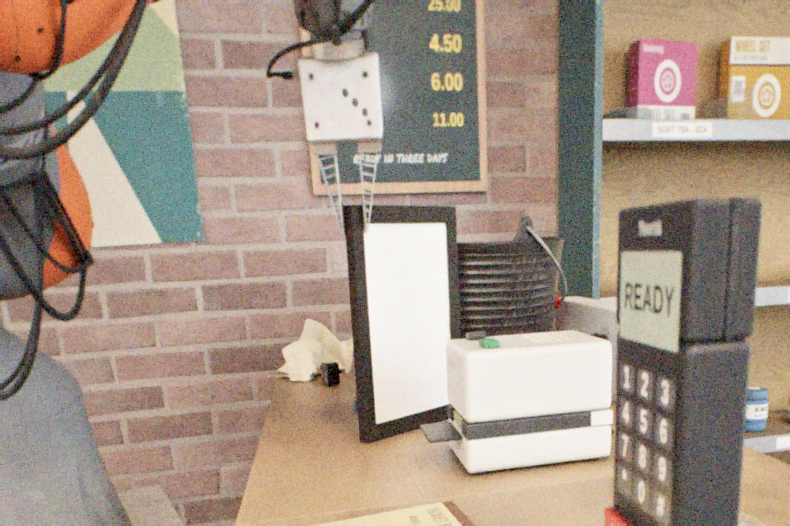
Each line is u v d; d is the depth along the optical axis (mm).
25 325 1585
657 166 1864
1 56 519
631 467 373
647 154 1849
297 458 952
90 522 922
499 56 1714
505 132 1760
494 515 722
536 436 850
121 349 1648
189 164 1589
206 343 1694
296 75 854
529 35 1721
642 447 358
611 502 744
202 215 1627
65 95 1498
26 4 498
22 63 531
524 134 1773
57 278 886
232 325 1697
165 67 1533
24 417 842
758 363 2086
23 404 840
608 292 1871
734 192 1939
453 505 707
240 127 1603
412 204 1740
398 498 783
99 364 1641
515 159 1781
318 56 829
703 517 329
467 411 822
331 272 1731
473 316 1166
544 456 858
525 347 825
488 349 818
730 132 1627
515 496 774
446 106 1689
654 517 351
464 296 1155
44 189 741
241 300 1689
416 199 1740
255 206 1648
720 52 1836
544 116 1776
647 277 337
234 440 1763
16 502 842
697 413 315
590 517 706
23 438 843
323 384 1468
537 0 1708
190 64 1550
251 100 1596
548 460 861
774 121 1649
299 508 766
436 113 1687
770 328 2069
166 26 1516
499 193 1790
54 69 547
